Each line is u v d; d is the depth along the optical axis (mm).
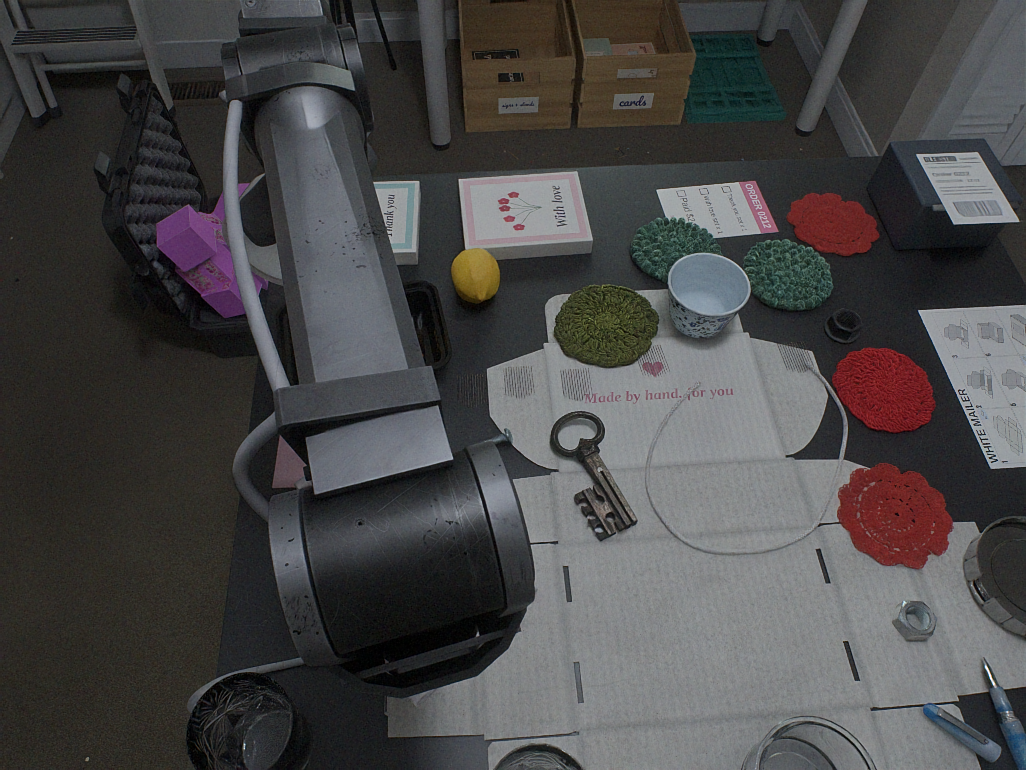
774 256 876
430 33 1787
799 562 680
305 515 250
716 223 914
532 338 817
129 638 1360
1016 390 786
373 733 602
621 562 678
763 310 842
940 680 625
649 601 659
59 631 1365
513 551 249
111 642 1355
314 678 624
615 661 631
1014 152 2011
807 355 805
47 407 1623
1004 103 1876
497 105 2060
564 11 2078
